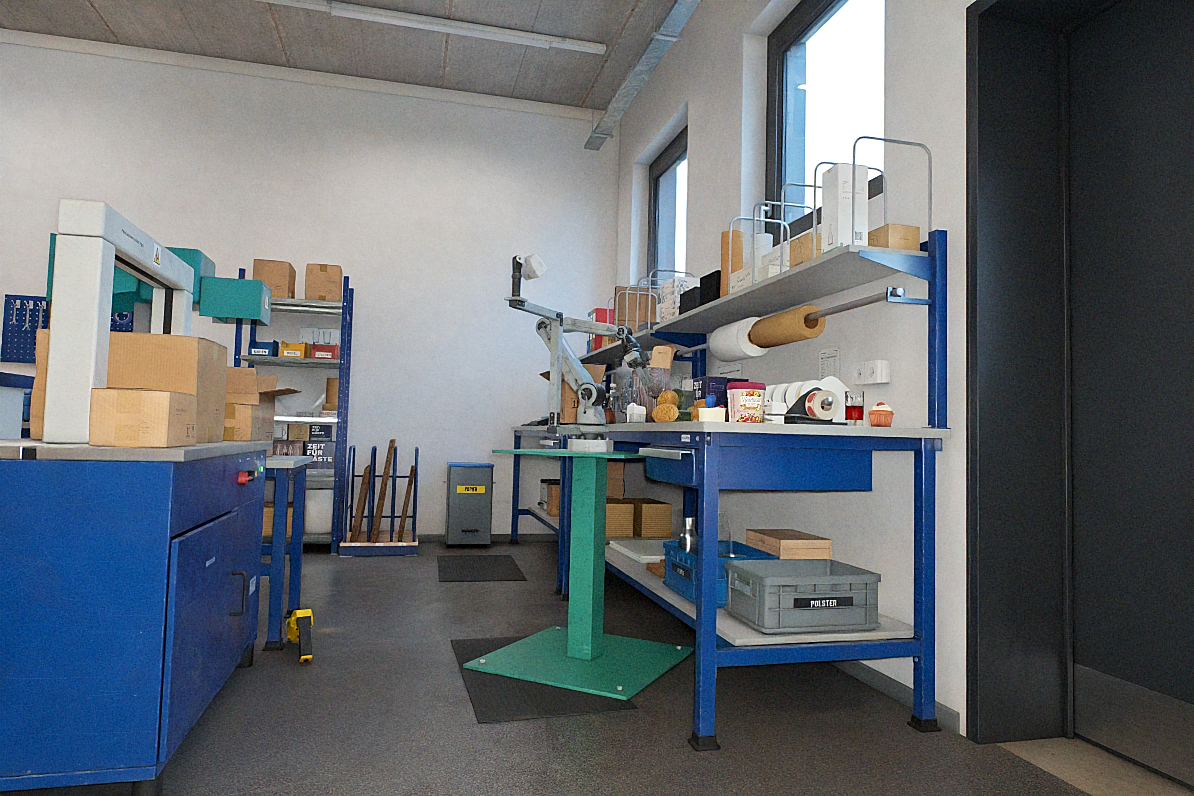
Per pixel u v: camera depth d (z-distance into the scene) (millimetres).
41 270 5188
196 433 2088
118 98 5358
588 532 2821
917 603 2289
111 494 1642
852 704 2452
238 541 2370
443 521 5780
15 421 2295
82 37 5285
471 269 5925
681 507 4540
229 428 2545
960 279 2302
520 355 5990
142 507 1656
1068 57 2327
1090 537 2187
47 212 5214
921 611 2270
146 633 1646
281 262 5175
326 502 5245
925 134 2488
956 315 2313
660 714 2319
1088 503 2197
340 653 2858
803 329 2755
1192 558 1902
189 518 1817
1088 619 2182
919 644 2264
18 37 5210
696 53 4598
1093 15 2224
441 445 5803
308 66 5622
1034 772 1977
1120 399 2112
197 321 5417
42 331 2001
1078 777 1954
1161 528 1983
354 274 5703
